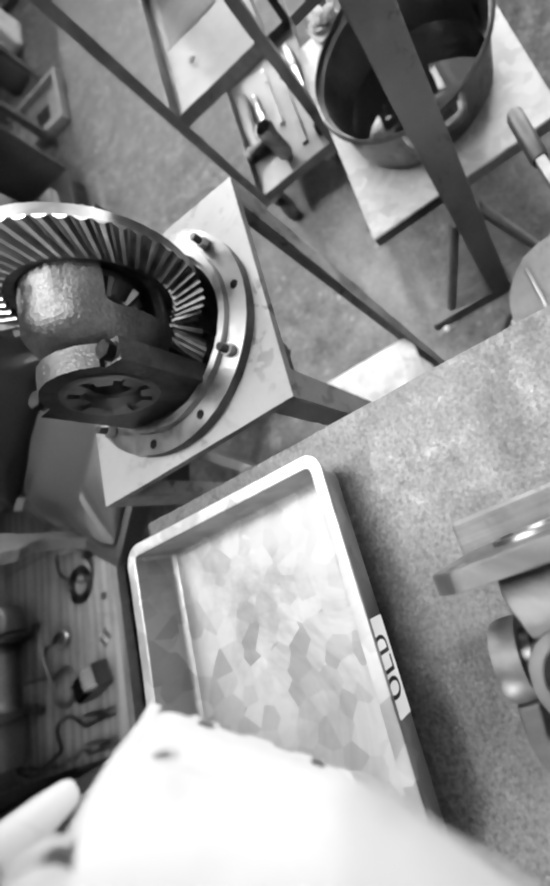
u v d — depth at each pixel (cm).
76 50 246.7
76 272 38.0
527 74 83.0
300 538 36.7
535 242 107.6
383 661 30.2
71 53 248.6
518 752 27.9
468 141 86.1
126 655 142.6
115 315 38.6
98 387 41.4
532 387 31.0
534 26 131.4
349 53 94.1
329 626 34.4
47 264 37.8
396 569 33.1
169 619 39.6
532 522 26.8
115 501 49.3
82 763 140.7
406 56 55.7
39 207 35.2
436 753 29.9
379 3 49.7
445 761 29.6
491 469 31.3
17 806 148.0
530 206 123.5
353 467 36.0
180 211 189.1
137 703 139.6
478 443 32.0
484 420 32.0
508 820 27.6
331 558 35.2
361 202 94.9
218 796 5.8
